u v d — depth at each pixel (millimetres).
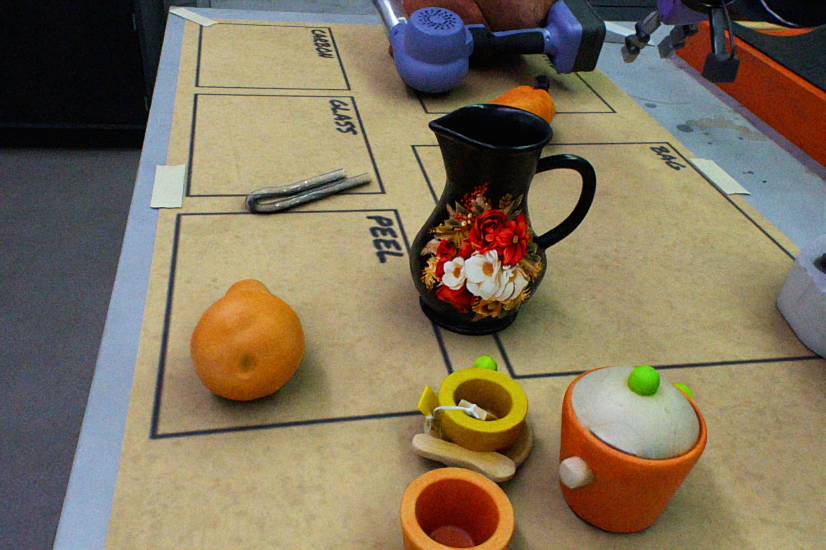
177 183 693
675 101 985
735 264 662
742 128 925
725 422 498
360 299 573
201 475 426
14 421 1621
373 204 695
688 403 399
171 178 699
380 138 815
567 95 969
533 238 532
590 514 412
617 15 2810
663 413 381
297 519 407
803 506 447
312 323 544
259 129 805
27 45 2391
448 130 480
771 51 977
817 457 480
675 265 653
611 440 378
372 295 578
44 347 1813
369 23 1149
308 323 544
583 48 927
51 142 2627
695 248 679
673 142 872
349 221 666
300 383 492
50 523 1428
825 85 882
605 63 1089
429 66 879
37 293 1976
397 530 407
